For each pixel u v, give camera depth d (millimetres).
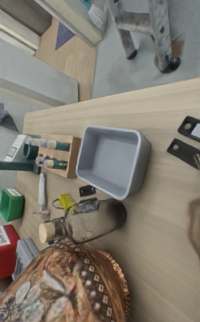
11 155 411
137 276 172
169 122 161
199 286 131
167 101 165
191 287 135
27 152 401
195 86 147
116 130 168
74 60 1980
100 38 1585
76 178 270
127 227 187
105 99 234
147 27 884
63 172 261
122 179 194
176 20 1063
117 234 197
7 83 1262
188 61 984
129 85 1307
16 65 1301
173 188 153
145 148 157
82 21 1412
